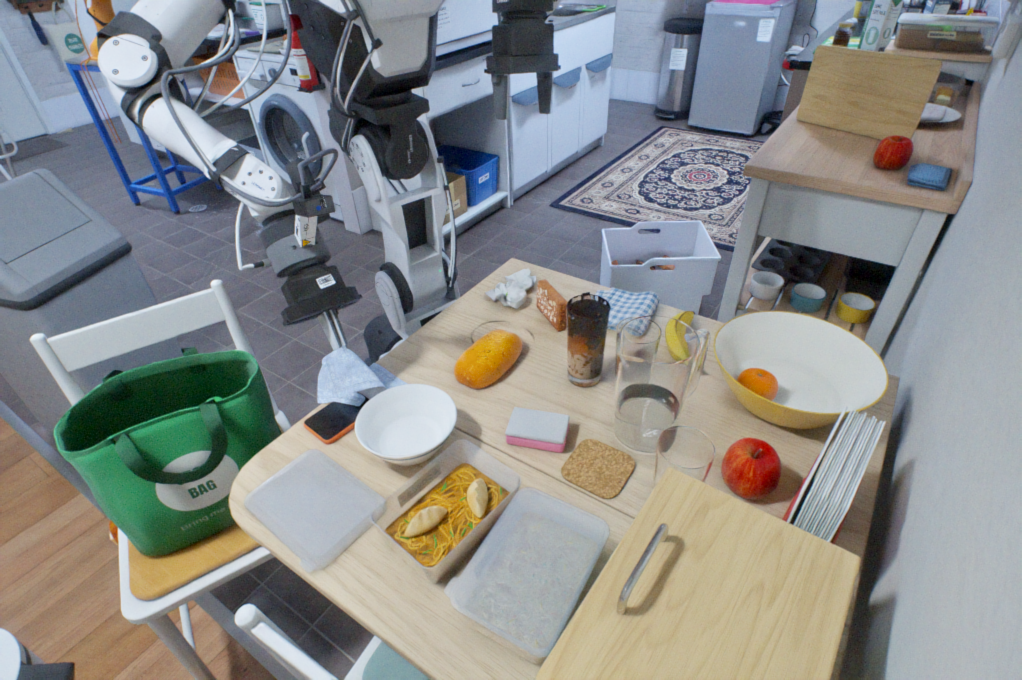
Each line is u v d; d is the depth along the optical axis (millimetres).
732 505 595
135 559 1038
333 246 2982
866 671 586
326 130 2780
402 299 1407
